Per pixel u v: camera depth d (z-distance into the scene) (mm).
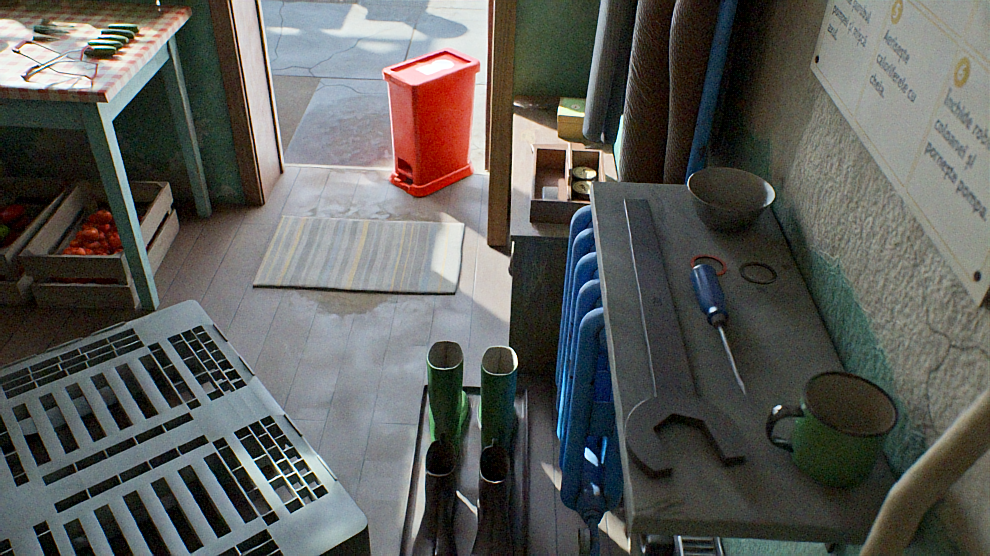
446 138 3211
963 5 609
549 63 2792
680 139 1164
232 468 2078
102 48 2313
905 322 683
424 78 3026
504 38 2673
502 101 2758
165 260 2851
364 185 3298
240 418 2057
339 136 3624
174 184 3119
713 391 754
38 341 2502
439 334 2581
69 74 2163
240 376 2176
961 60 608
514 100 2805
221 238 2968
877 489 670
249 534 1787
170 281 2757
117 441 1987
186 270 2809
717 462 687
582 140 2582
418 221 3098
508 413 1987
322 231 3015
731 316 843
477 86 4096
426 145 3148
